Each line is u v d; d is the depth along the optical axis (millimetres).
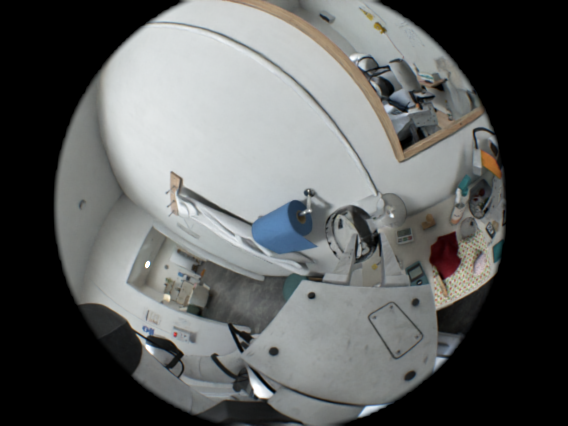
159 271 4693
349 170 353
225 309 2562
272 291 1925
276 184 463
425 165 242
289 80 195
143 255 2940
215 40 119
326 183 412
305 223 439
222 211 695
